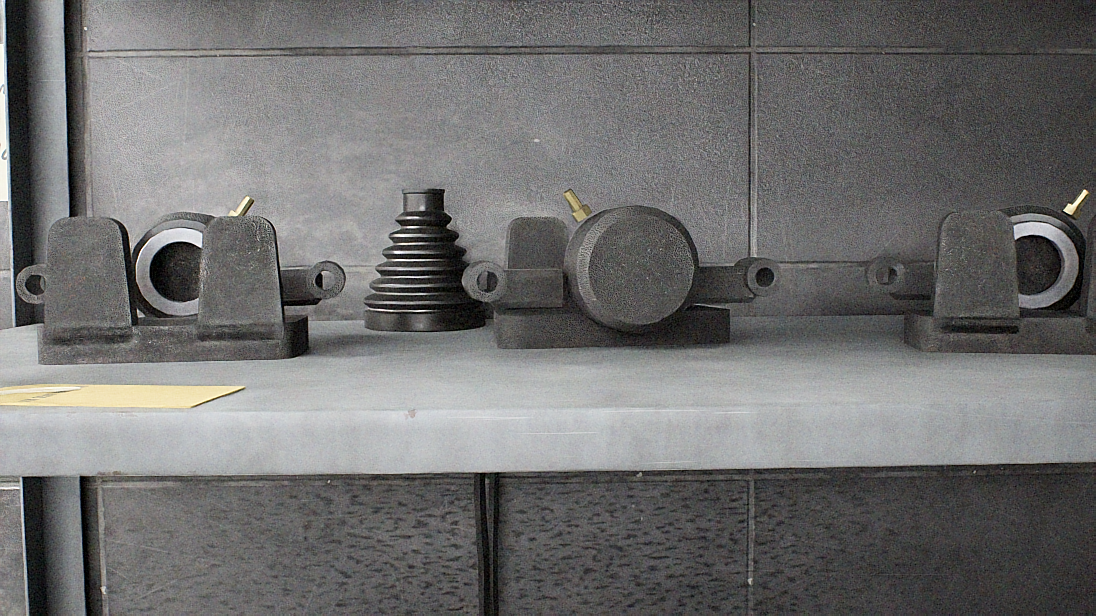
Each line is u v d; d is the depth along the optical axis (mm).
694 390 494
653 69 942
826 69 946
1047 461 454
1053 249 687
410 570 966
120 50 930
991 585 980
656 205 950
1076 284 681
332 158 941
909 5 944
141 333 619
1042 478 975
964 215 633
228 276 626
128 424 443
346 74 936
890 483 971
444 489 962
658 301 650
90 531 956
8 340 767
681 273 652
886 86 948
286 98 936
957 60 948
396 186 943
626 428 448
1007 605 981
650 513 968
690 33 941
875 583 977
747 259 704
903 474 971
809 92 947
